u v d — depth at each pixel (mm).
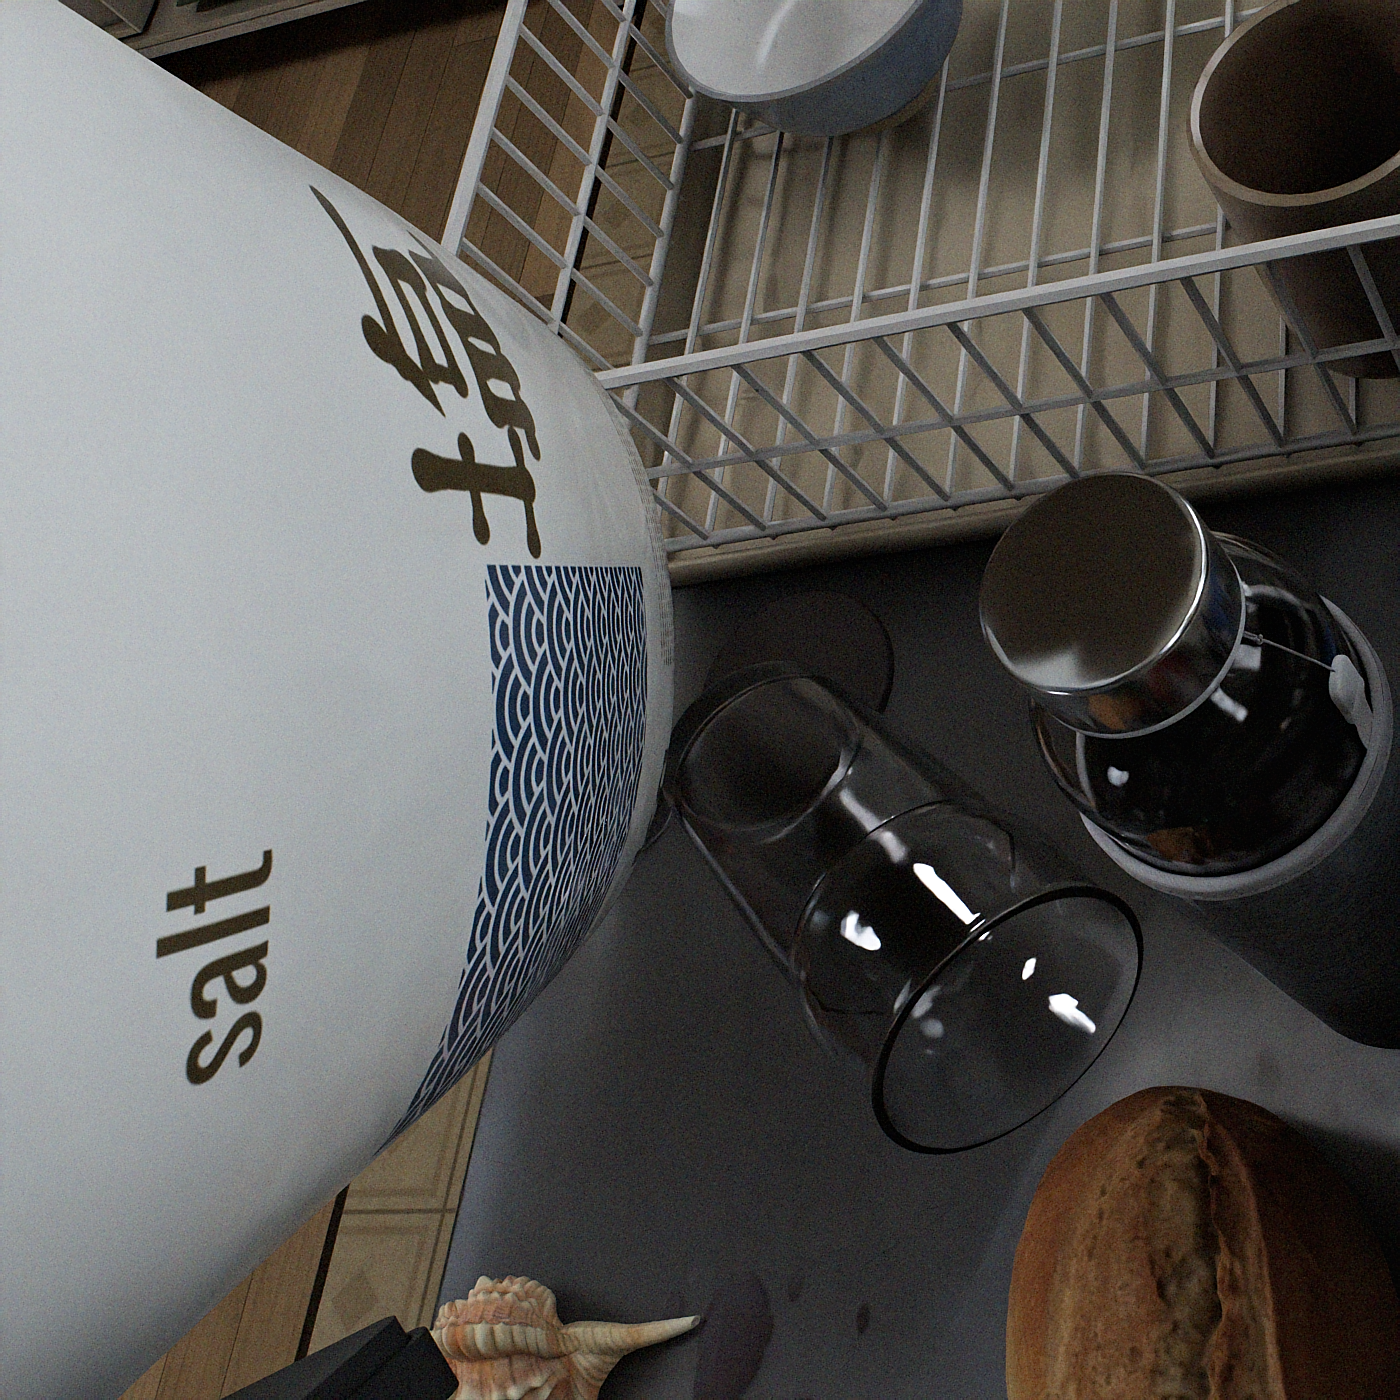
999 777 544
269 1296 1514
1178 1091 442
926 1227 489
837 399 628
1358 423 528
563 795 195
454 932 172
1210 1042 485
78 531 119
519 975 195
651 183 1983
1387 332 476
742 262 675
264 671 137
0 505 114
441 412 169
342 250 158
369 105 2225
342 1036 153
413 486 161
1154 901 509
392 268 169
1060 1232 401
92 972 121
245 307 138
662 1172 523
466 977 177
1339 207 451
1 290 114
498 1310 487
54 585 117
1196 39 648
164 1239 131
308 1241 1525
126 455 123
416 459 162
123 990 124
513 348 197
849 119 609
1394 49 492
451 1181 1505
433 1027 172
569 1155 535
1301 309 502
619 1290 511
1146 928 506
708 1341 495
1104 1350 377
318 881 145
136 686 124
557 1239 524
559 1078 548
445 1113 1537
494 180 2077
